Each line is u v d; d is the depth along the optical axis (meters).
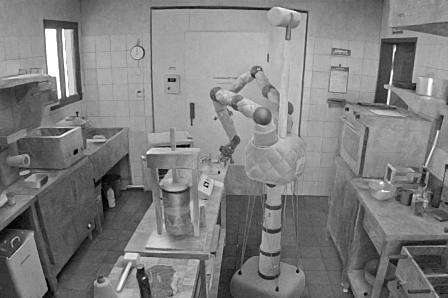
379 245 2.037
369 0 3.600
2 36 2.241
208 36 3.652
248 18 3.655
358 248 2.701
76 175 2.775
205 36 3.651
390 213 2.141
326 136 4.268
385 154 2.579
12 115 2.526
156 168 1.596
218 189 2.412
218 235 3.030
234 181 4.386
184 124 4.134
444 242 2.001
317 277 2.951
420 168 2.584
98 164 3.245
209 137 4.140
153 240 1.724
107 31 3.618
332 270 3.057
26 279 2.095
